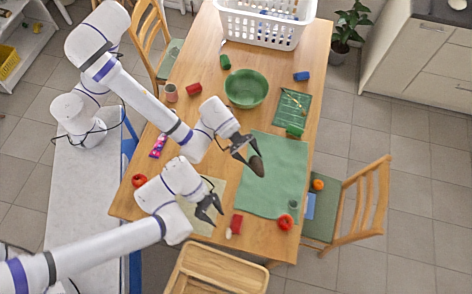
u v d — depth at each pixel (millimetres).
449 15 1930
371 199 1516
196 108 1721
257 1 2001
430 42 2114
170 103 1728
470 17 1930
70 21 2957
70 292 1393
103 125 1748
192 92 1725
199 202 1202
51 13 3039
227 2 1961
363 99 2730
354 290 2022
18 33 2786
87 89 1530
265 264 2013
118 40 1182
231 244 1399
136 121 2526
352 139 2539
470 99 2475
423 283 2060
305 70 1880
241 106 1645
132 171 1536
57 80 2677
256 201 1493
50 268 765
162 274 2015
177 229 1053
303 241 2150
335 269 2076
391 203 2304
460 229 2238
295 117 1719
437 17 1917
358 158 2462
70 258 806
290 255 1388
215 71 1845
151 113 1205
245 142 1307
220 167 1567
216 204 1261
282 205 1490
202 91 1775
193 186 1145
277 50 1944
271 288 2006
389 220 2245
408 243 2176
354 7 2441
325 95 2731
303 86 1824
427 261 2126
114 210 1444
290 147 1634
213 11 2079
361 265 2095
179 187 1130
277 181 1544
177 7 3125
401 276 2074
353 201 2299
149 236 989
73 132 1595
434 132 2607
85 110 1546
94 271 1437
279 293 1994
